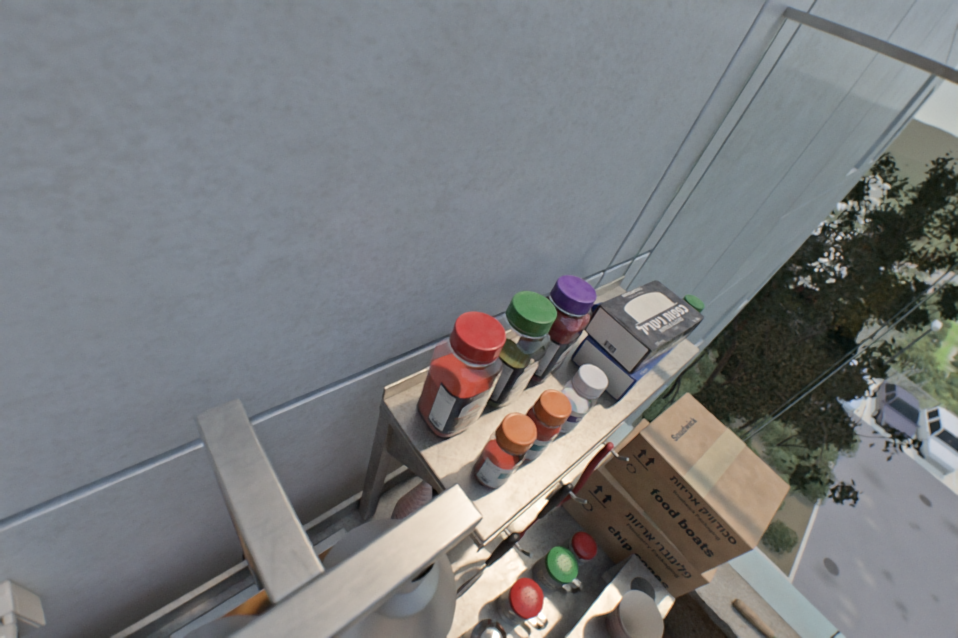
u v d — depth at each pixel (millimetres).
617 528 914
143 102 259
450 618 426
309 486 821
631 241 1088
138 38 236
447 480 550
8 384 316
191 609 695
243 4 259
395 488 960
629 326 689
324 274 468
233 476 323
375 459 716
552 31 441
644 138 746
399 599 356
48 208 262
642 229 1082
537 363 618
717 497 747
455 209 540
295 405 605
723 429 883
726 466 807
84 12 213
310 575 288
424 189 480
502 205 602
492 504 541
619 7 480
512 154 539
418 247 544
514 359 652
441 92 405
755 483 794
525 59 444
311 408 636
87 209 278
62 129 241
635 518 866
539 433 552
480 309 782
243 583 750
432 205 507
